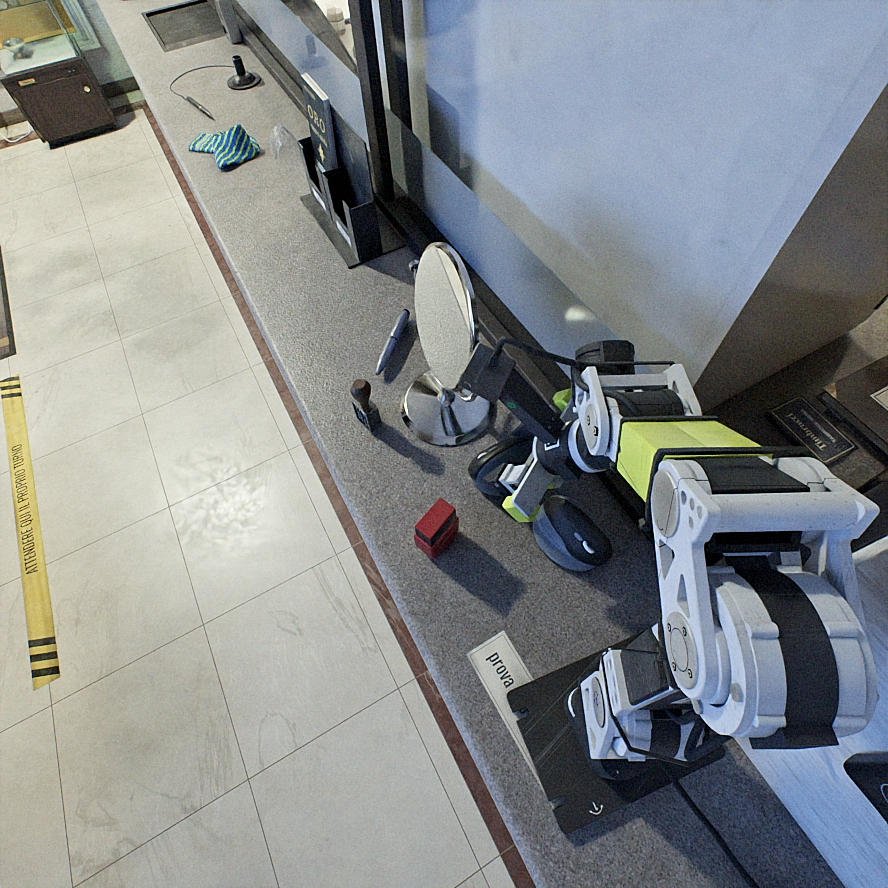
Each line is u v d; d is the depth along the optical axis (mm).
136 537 1742
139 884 1267
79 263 2502
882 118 355
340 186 921
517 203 755
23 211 2744
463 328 547
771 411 706
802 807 467
